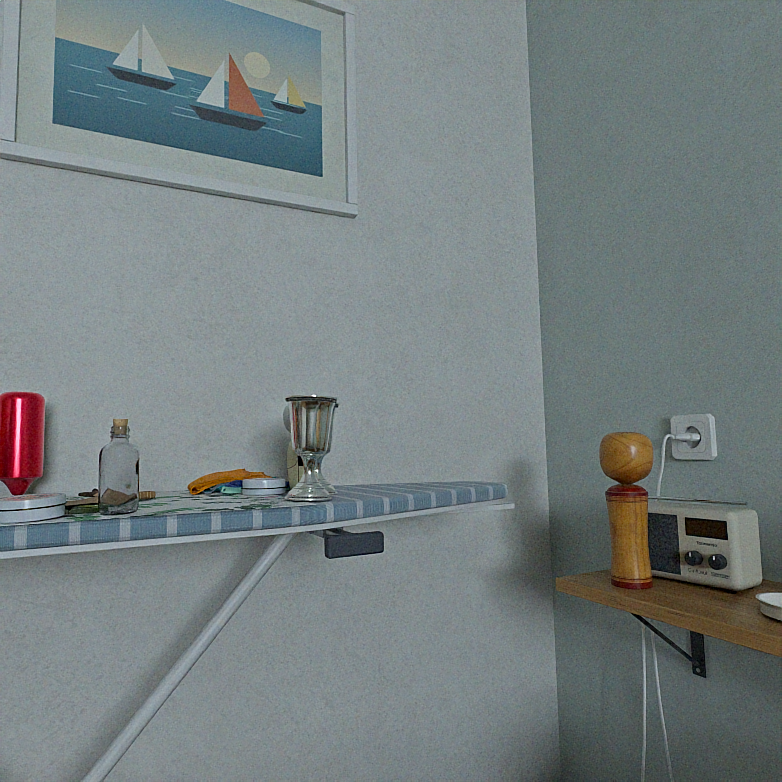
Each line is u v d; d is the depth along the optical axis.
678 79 1.099
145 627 0.974
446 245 1.321
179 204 1.062
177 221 1.057
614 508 0.915
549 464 1.387
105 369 0.982
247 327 1.098
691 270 1.066
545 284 1.412
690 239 1.069
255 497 0.797
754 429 0.959
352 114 1.216
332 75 1.219
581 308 1.306
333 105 1.213
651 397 1.137
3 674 0.882
